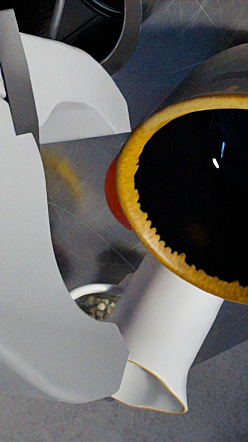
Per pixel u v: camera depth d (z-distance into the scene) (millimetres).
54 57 136
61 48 140
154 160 238
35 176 116
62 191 374
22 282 102
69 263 410
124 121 186
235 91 183
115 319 270
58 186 373
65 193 373
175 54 284
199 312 277
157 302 273
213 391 594
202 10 266
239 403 591
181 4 270
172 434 525
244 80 194
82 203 369
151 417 535
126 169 215
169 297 277
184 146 267
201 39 273
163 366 240
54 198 382
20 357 94
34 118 120
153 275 295
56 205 384
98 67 164
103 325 131
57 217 390
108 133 172
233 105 176
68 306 114
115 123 172
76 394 110
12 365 93
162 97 299
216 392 594
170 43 282
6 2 242
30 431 467
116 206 271
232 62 213
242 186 272
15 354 93
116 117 175
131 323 261
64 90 137
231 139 272
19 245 104
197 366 617
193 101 183
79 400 113
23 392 108
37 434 467
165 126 236
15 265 101
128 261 374
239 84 192
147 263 312
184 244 237
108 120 163
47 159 367
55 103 131
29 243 108
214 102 179
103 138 333
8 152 109
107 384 131
